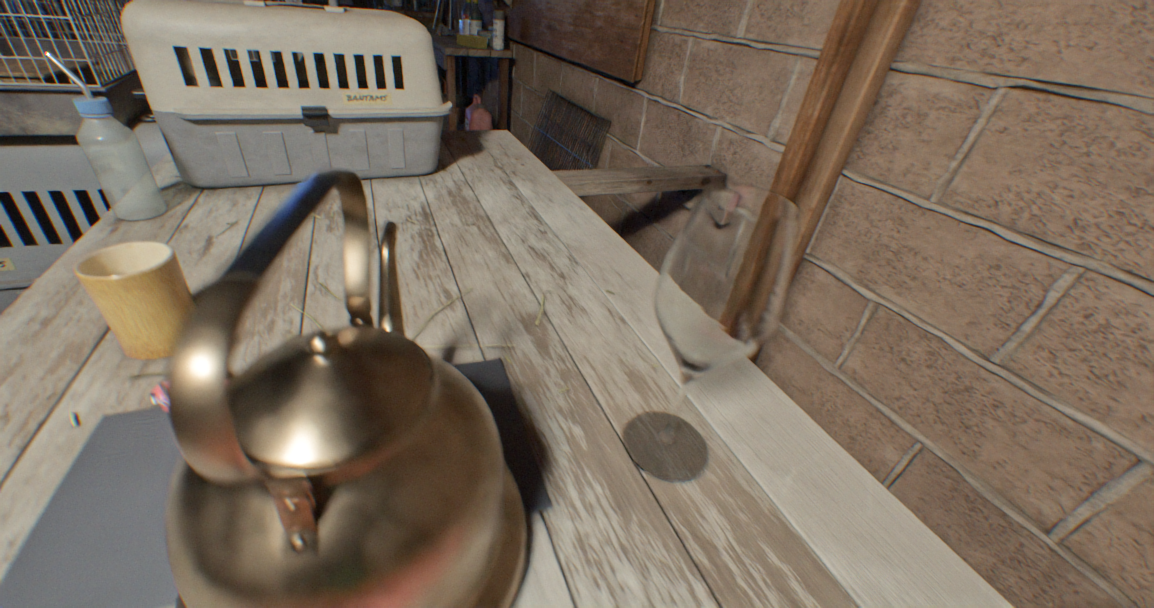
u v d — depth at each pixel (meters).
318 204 0.198
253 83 0.753
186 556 0.206
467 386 0.294
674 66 1.448
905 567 0.347
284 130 0.805
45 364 0.449
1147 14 0.577
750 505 0.380
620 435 0.433
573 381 0.488
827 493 0.395
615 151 1.861
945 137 0.796
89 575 0.297
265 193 0.835
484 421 0.278
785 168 0.999
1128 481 0.644
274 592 0.196
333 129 0.835
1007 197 0.731
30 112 1.033
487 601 0.278
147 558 0.308
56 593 0.288
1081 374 0.678
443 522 0.226
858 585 0.333
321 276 0.620
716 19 1.258
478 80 3.849
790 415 0.469
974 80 0.746
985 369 0.784
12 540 0.315
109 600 0.287
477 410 0.279
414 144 0.912
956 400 0.830
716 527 0.362
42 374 0.438
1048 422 0.719
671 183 1.235
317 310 0.556
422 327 0.545
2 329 0.485
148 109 1.339
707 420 0.458
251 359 0.477
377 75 1.088
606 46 1.716
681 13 1.387
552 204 0.895
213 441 0.130
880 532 0.369
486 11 3.170
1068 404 0.695
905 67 0.833
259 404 0.213
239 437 0.206
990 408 0.785
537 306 0.601
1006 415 0.766
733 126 1.245
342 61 1.042
